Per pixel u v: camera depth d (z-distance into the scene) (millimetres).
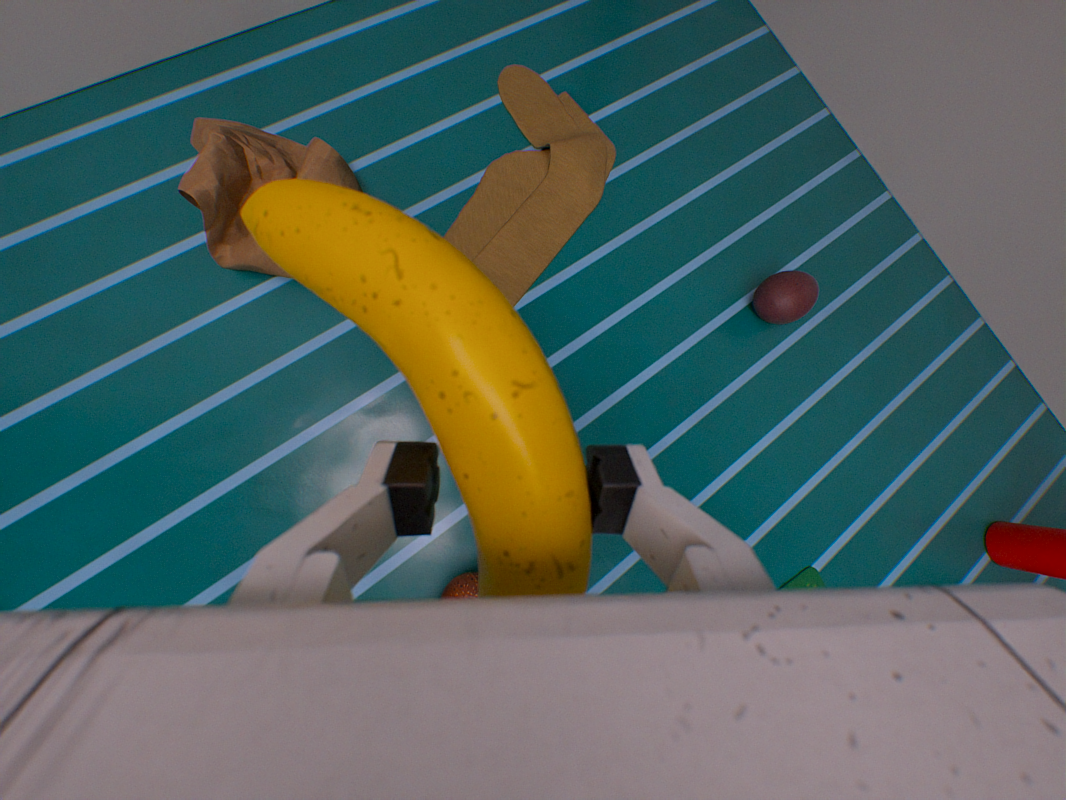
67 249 349
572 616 54
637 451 99
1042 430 523
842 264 503
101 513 325
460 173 427
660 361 437
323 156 340
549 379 87
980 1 391
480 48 455
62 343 338
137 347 347
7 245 341
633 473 92
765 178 502
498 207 427
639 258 452
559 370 414
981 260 499
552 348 417
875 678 50
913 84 460
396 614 53
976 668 52
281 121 400
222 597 331
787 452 449
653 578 400
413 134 424
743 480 434
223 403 353
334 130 409
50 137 360
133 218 362
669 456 422
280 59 410
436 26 449
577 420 410
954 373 510
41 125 360
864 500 458
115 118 372
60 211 352
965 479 488
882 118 499
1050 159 411
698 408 437
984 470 495
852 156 534
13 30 317
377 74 427
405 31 441
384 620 52
